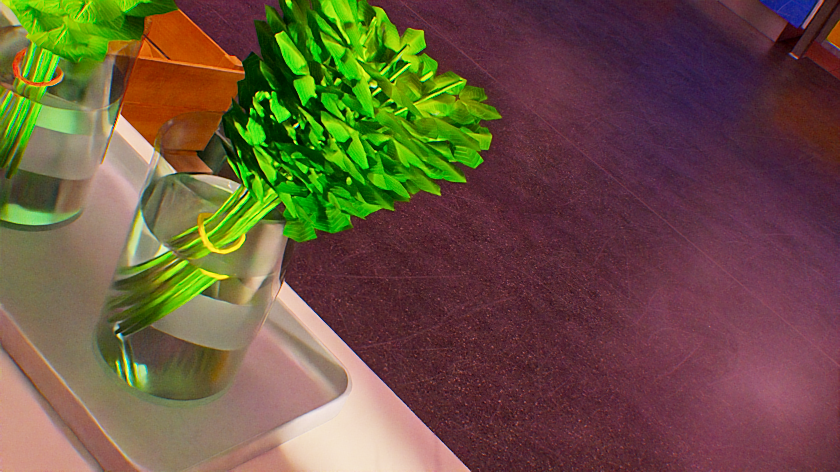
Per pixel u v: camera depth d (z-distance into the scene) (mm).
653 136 3480
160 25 1384
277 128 519
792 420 2606
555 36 3765
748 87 4148
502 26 3647
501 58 3458
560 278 2660
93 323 626
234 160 543
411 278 2421
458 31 3479
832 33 4558
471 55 3386
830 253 3365
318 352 661
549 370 2374
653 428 2370
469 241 2621
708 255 3044
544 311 2530
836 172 3871
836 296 3169
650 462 2281
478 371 2276
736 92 4059
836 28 4544
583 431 2268
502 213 2774
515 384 2293
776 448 2496
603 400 2372
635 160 3302
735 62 4296
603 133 3351
